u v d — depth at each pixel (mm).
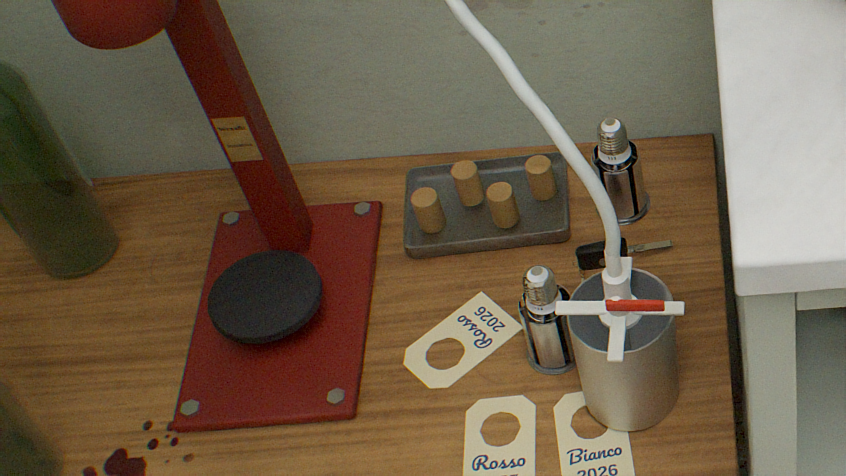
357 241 1237
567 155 932
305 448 1116
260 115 1122
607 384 1065
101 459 1112
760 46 807
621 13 1213
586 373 1071
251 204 1174
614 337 1034
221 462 1109
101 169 1306
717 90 1296
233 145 1117
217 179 1302
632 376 1056
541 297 1094
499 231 1252
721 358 1167
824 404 1170
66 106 1241
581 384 1110
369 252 1229
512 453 1110
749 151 754
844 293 782
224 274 1160
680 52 1255
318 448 1116
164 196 1290
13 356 1177
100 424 1133
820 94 781
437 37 1216
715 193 1283
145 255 1245
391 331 1189
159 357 1175
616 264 1005
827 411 1165
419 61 1236
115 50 1195
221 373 1149
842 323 1222
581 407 1137
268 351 1162
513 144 1329
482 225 1257
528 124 1309
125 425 1132
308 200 1284
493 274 1226
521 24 1213
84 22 871
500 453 1110
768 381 845
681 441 1116
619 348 1028
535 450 1112
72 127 1261
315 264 1221
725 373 1157
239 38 1197
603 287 1091
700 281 1219
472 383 1154
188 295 1216
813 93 782
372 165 1311
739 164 748
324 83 1246
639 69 1267
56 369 1168
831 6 828
